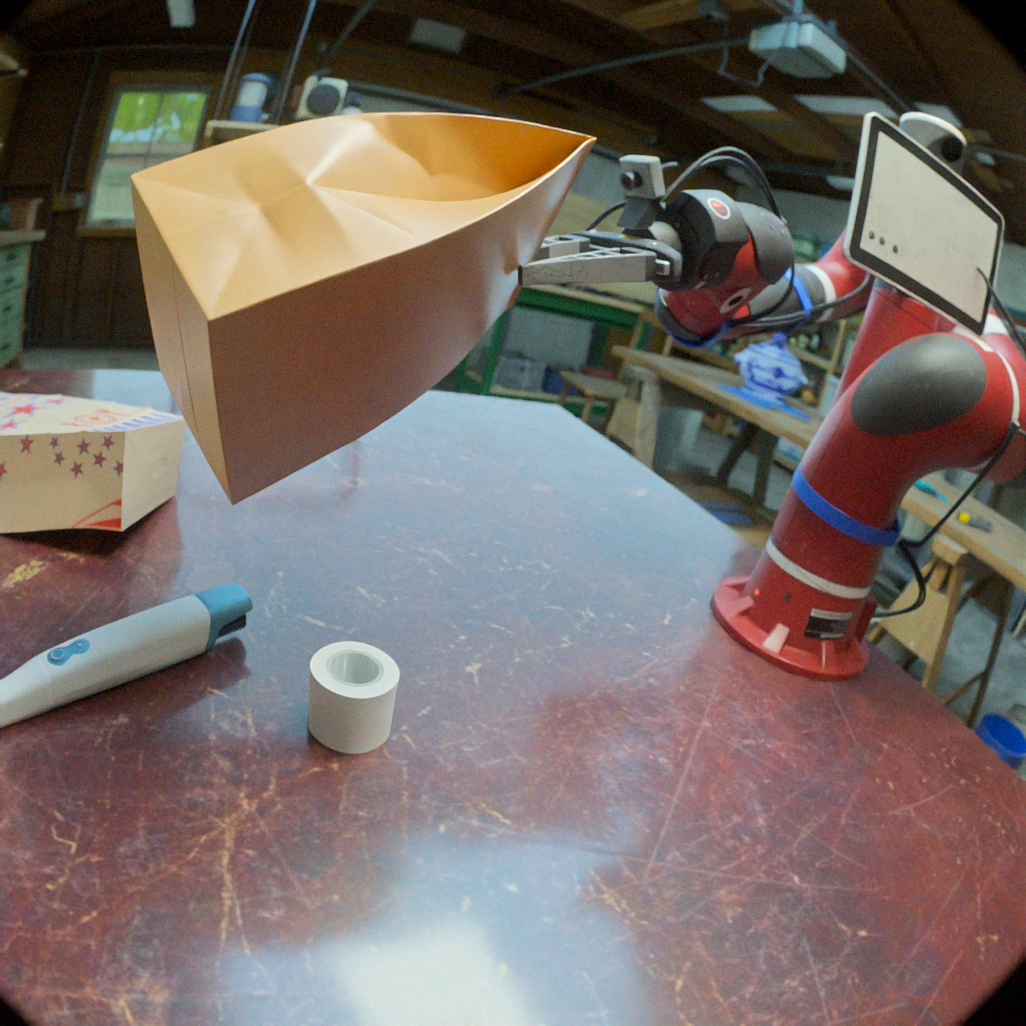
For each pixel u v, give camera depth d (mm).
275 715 401
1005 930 261
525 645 549
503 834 352
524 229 363
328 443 399
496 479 908
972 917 283
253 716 393
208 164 260
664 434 3653
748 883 334
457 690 474
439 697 462
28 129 2848
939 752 484
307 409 341
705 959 276
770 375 2341
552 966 267
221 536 596
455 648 523
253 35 3286
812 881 335
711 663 580
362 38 3619
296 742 383
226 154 265
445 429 1075
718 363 5135
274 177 265
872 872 341
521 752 425
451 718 443
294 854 302
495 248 341
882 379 486
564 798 390
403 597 577
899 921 293
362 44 3576
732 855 357
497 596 616
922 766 462
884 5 1751
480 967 260
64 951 186
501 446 1055
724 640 625
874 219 455
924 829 382
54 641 387
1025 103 1652
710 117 3536
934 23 1664
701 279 524
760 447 2797
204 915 245
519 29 2844
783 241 546
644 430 2488
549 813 376
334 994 226
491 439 1078
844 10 2077
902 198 449
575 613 617
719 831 378
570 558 727
